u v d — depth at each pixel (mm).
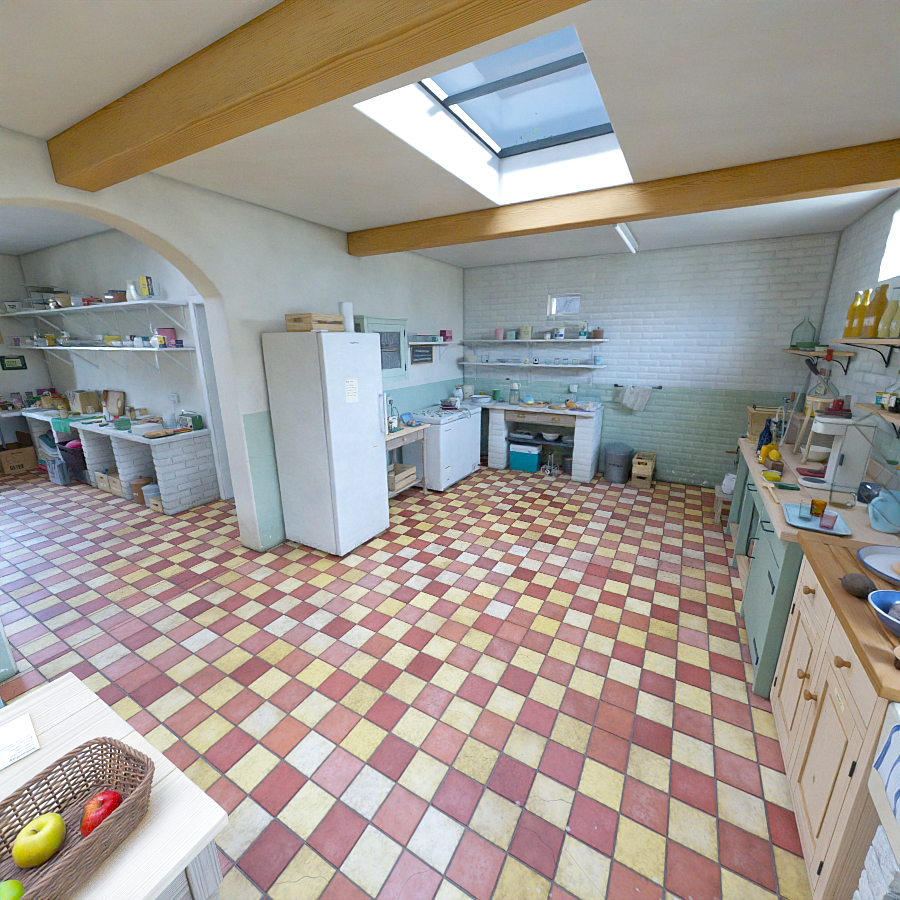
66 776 798
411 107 1999
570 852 1370
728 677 2074
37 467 5552
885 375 2503
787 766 1536
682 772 1621
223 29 1267
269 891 1276
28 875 695
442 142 2257
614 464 4814
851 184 2091
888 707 930
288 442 3159
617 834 1419
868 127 1875
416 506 4213
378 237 3529
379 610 2598
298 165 2257
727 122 1826
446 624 2469
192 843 743
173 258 2636
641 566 3087
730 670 2117
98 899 669
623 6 1186
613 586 2840
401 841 1402
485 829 1435
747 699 1947
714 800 1523
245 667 2150
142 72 1469
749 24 1256
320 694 1985
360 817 1473
